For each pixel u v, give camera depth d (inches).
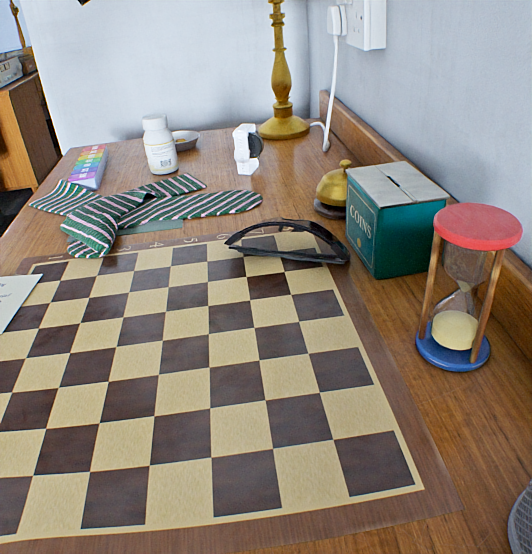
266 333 16.39
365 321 16.46
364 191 17.91
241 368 15.03
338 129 34.07
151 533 10.57
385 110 26.01
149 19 41.13
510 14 13.32
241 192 27.06
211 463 12.15
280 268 19.95
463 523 9.98
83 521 10.89
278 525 10.53
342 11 26.37
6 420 13.90
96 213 25.90
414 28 20.42
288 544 10.10
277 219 20.21
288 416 13.24
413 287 17.94
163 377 15.01
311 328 16.40
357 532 10.17
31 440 13.19
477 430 12.15
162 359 15.74
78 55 42.11
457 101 17.81
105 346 16.59
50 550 10.25
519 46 13.18
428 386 13.69
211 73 44.46
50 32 40.58
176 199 26.95
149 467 12.19
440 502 10.52
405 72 22.40
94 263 21.78
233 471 11.89
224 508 11.02
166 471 12.05
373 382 14.03
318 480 11.45
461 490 10.71
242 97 46.04
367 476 11.40
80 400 14.46
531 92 13.05
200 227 24.04
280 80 34.14
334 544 9.99
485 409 12.71
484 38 14.98
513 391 13.11
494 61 14.68
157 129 29.59
